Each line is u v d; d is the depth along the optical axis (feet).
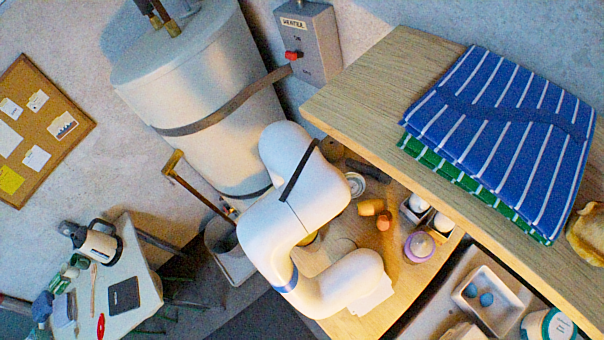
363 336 1.694
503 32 0.747
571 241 0.378
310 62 1.907
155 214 4.631
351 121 0.944
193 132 2.335
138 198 4.179
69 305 3.123
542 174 0.469
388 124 0.877
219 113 2.254
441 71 0.927
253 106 2.487
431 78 0.925
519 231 0.503
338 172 1.033
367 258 1.268
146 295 3.004
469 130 0.631
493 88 0.683
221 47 1.916
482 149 0.577
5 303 2.950
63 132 2.744
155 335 4.880
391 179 2.379
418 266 1.851
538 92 0.587
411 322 1.684
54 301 3.150
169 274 5.750
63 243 3.549
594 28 0.375
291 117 3.855
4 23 1.644
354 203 2.405
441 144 0.637
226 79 2.101
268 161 1.144
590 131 0.424
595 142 0.474
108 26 2.484
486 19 0.780
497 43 0.808
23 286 3.275
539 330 0.947
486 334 1.285
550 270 0.402
